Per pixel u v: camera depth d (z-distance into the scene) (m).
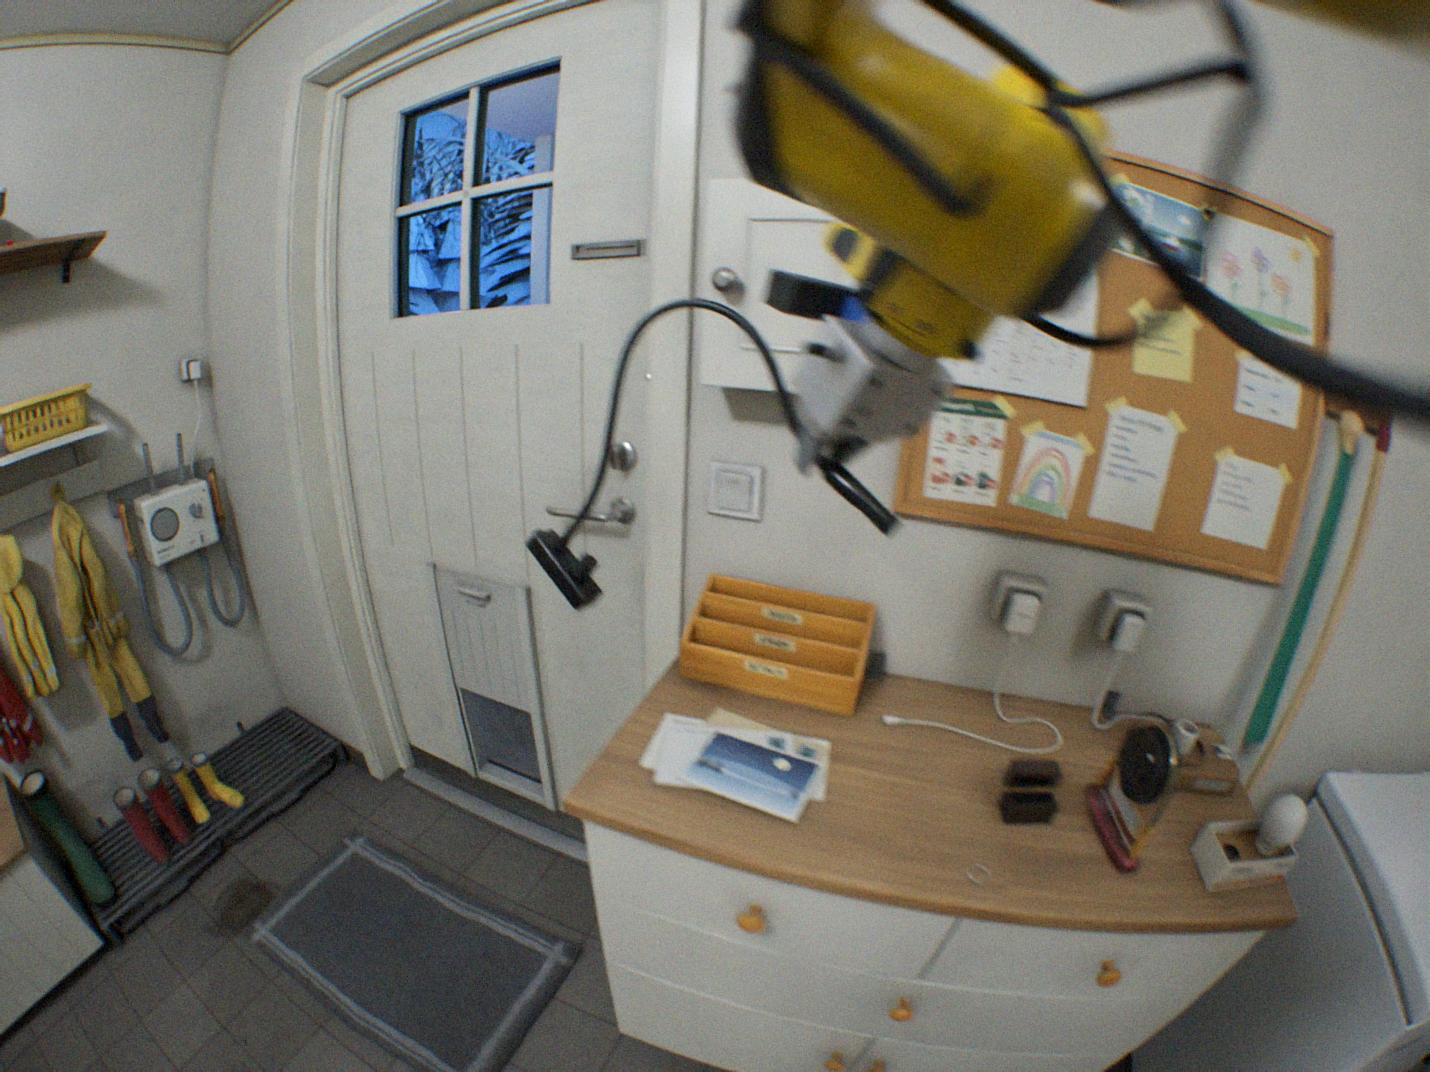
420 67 0.868
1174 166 0.449
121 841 0.984
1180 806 0.532
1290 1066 0.262
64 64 0.395
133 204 0.863
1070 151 0.152
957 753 0.681
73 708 0.951
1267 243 0.427
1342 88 0.235
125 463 1.091
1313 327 0.433
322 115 0.942
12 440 0.645
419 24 0.751
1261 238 0.429
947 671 0.832
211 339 1.265
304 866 1.240
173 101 0.815
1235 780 0.516
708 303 0.438
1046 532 0.693
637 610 1.140
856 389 0.331
